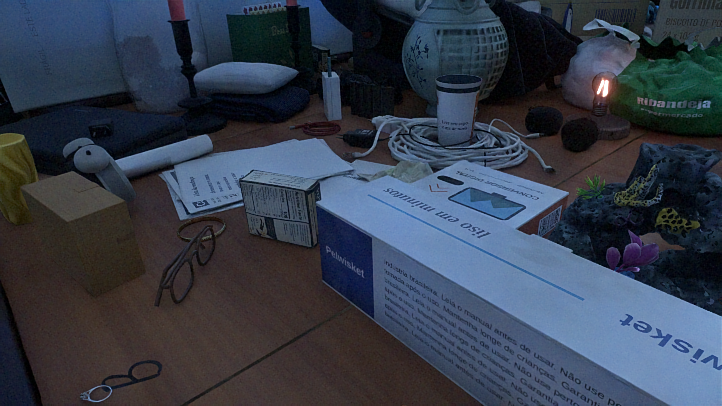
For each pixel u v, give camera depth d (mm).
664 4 1506
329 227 509
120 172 696
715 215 455
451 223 463
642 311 339
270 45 1392
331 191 781
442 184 676
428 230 452
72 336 493
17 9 1167
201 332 492
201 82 1172
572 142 913
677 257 530
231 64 1211
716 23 1447
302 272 584
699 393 274
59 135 948
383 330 486
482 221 465
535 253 411
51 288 570
